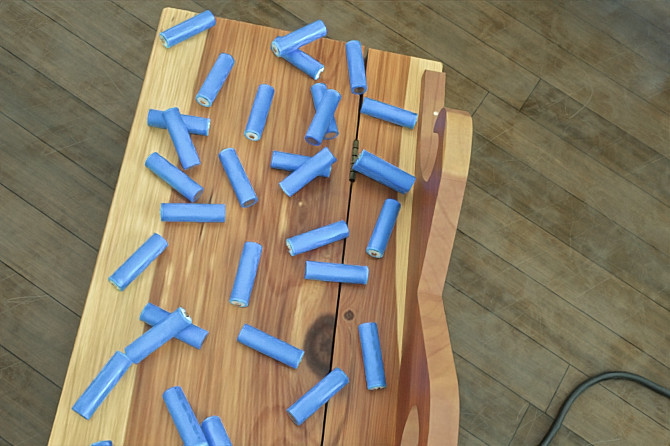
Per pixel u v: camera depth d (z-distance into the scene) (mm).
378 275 586
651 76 887
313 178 591
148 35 783
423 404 473
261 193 596
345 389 545
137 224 567
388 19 850
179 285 554
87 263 674
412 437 517
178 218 564
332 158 586
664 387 727
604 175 816
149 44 779
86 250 679
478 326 718
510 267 750
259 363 541
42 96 733
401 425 523
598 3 919
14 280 656
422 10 864
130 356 512
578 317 741
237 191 581
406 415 513
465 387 691
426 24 857
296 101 637
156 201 577
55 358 636
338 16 839
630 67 887
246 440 518
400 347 565
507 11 887
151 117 591
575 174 810
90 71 754
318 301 568
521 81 848
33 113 724
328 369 548
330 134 619
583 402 706
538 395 701
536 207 784
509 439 679
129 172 583
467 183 781
